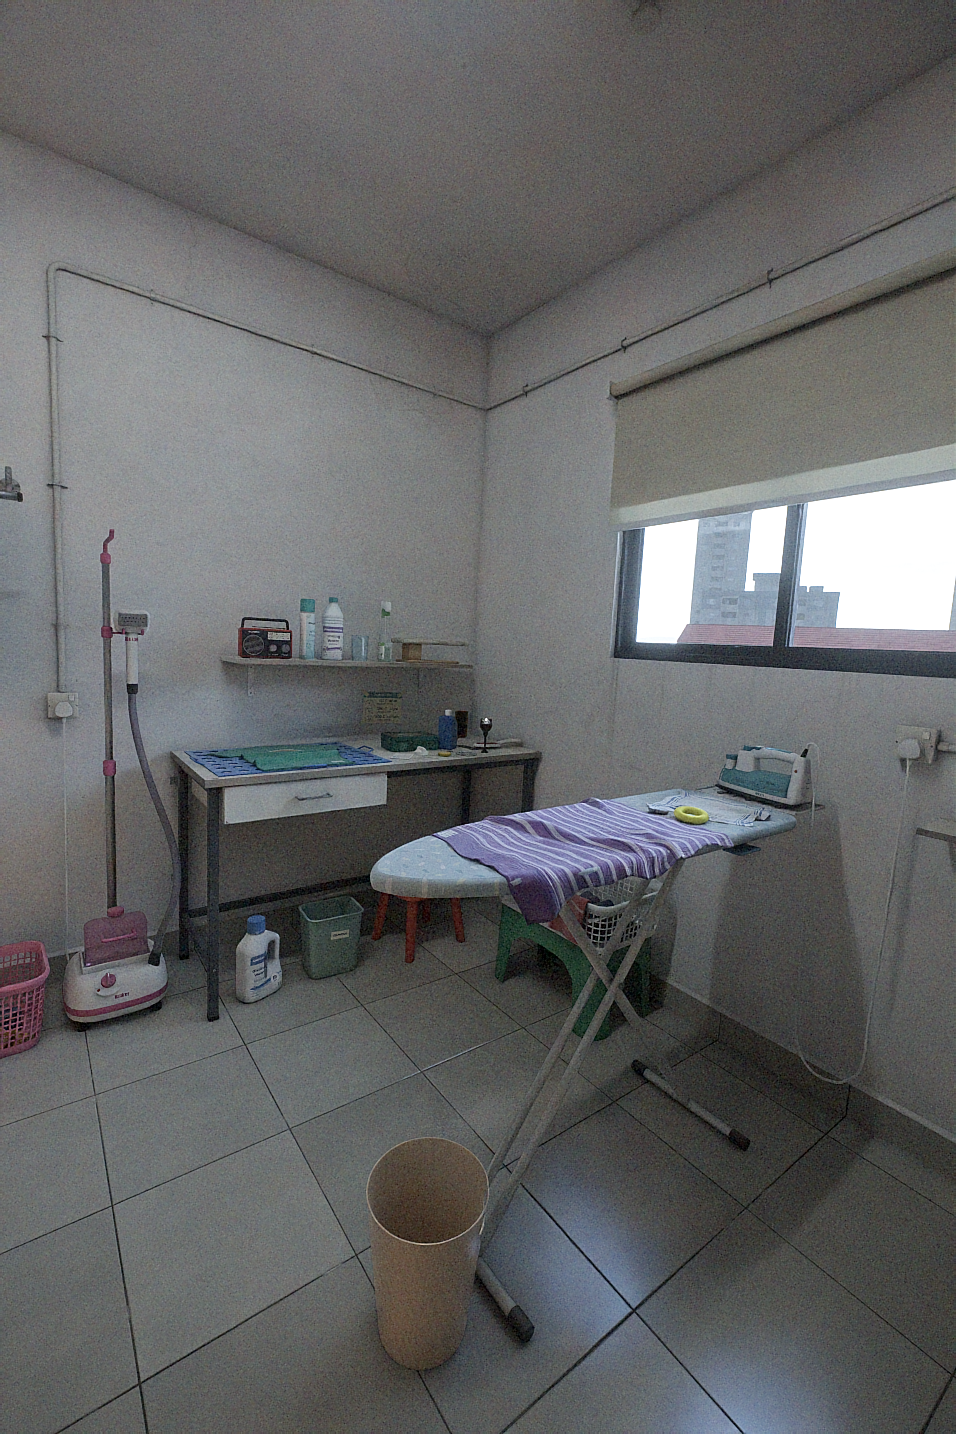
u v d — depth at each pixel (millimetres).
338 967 2338
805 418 1752
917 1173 1557
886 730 1643
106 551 1999
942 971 1557
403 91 1659
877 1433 1026
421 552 2883
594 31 1473
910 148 1563
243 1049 1896
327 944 2297
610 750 2421
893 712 1629
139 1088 1714
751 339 1839
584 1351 1125
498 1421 1017
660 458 2150
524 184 1971
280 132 1815
